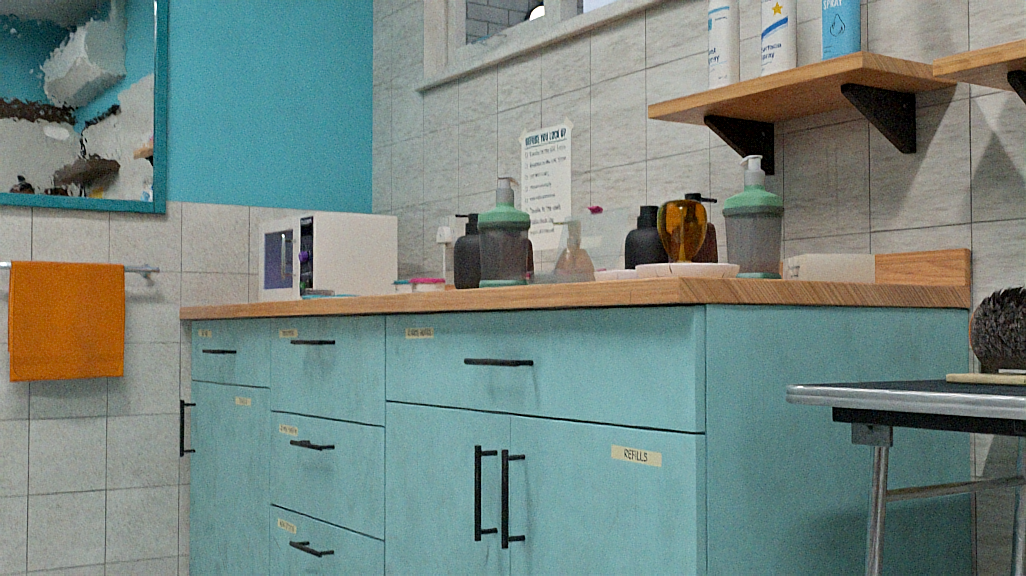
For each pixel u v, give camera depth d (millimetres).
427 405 2158
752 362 1580
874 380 1714
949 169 1879
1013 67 1612
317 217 3030
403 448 2200
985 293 1820
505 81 3000
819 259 1823
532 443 1838
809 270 1822
